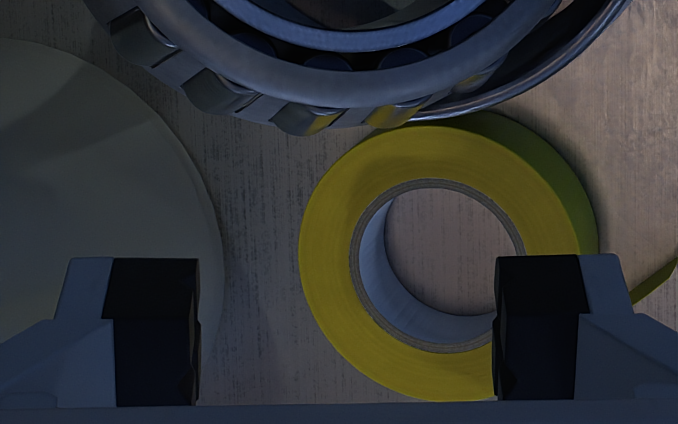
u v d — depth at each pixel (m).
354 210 0.460
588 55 0.461
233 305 0.493
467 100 0.438
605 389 0.223
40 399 0.199
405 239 0.480
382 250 0.480
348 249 0.463
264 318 0.492
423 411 0.188
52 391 0.209
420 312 0.478
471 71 0.406
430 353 0.464
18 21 0.488
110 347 0.218
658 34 0.457
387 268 0.480
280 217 0.485
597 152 0.466
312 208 0.462
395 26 0.402
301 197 0.483
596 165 0.467
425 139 0.453
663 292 0.470
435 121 0.456
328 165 0.480
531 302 0.227
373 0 0.469
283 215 0.485
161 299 0.222
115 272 0.227
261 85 0.392
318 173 0.481
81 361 0.213
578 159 0.467
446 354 0.464
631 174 0.466
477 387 0.464
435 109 0.440
